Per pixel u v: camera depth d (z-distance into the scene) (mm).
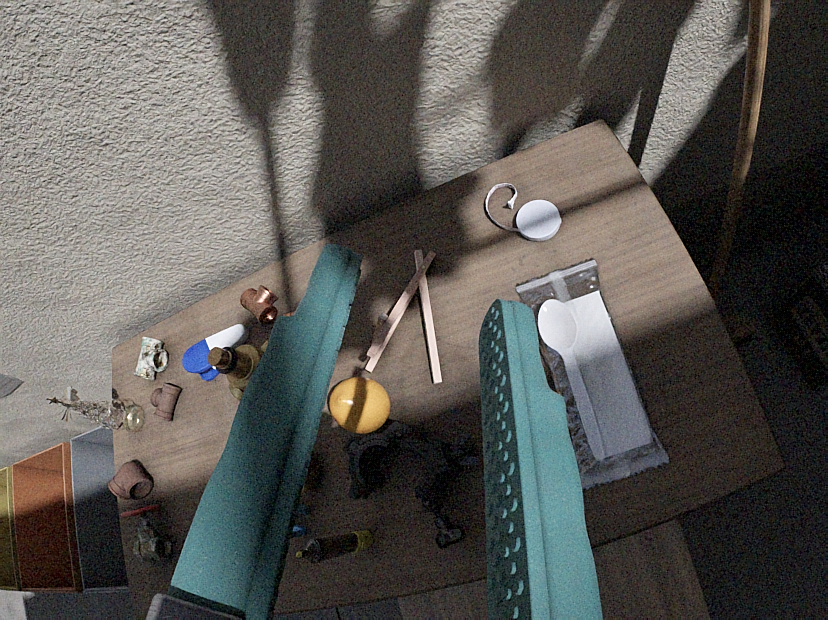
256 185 538
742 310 1047
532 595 69
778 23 462
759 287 1140
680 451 402
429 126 530
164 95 389
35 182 412
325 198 595
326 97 455
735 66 531
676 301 449
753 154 745
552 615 66
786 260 1131
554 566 73
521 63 475
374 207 639
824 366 905
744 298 1147
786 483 956
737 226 1024
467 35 428
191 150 460
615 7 424
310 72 422
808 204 1023
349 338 565
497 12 409
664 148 674
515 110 539
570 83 516
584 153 542
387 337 533
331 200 602
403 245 583
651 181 753
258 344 610
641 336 451
